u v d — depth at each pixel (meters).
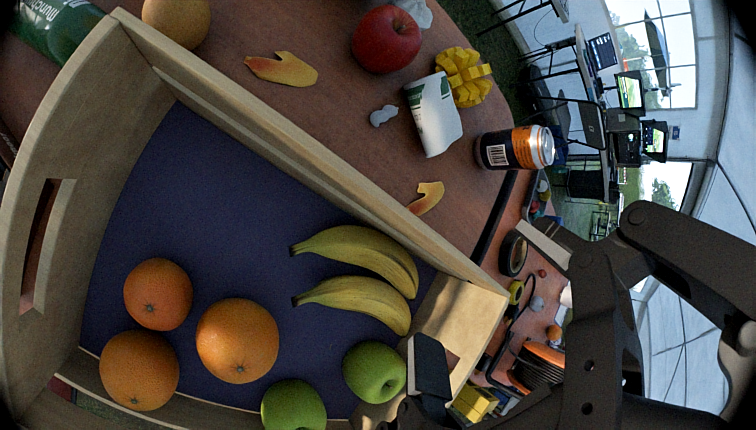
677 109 0.922
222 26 0.156
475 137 0.349
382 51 0.193
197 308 0.170
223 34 0.158
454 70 0.272
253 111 0.089
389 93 0.260
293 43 0.195
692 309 1.346
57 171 0.051
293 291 0.218
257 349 0.141
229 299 0.164
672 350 1.756
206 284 0.174
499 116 0.384
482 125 0.357
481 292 0.249
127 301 0.107
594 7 0.926
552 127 2.070
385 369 0.214
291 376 0.223
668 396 1.383
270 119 0.093
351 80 0.234
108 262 0.122
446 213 0.329
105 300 0.119
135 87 0.085
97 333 0.111
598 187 1.845
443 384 0.088
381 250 0.219
